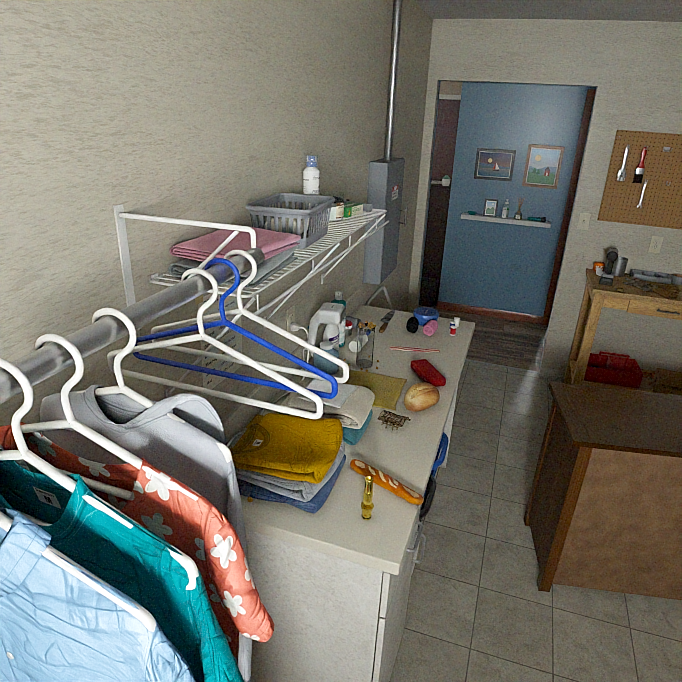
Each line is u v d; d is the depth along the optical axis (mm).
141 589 521
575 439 1861
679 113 3058
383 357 2161
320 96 1824
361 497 1377
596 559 2061
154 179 1081
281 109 1564
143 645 442
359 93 2210
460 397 3654
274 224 1365
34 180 810
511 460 3004
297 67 1616
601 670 1845
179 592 508
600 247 3499
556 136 4344
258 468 1320
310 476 1296
